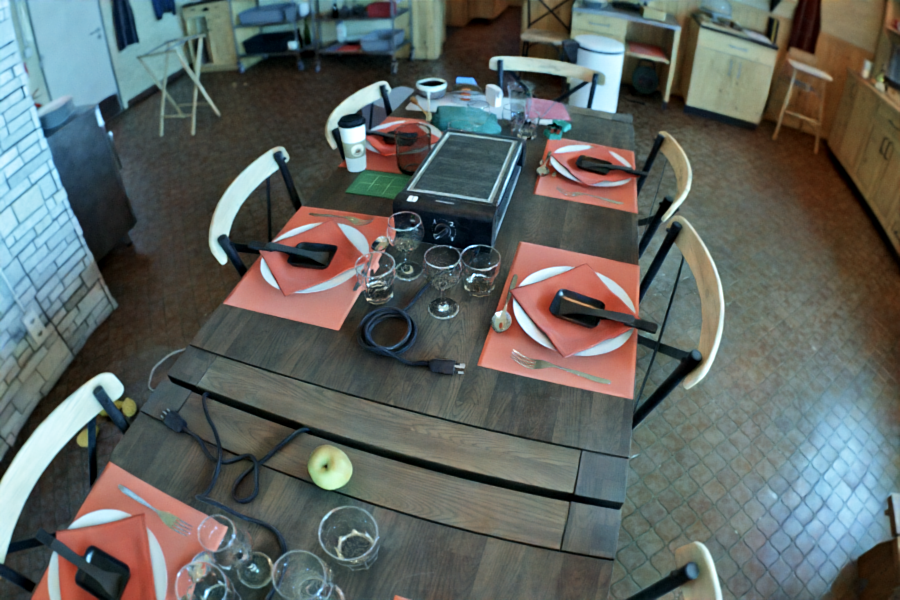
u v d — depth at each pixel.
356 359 0.968
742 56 3.311
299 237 1.223
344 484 0.756
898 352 1.875
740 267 2.364
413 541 0.706
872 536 1.233
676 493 1.508
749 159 3.315
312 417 0.871
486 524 0.726
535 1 4.064
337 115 1.646
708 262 1.038
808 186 3.080
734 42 3.261
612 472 0.780
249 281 1.137
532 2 4.071
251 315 1.056
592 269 1.109
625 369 0.938
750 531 1.365
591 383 0.917
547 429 0.849
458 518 0.734
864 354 1.886
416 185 1.205
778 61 3.590
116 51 4.025
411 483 0.780
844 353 1.903
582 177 1.424
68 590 0.560
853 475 1.441
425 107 1.850
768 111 3.956
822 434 1.602
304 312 1.061
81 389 0.783
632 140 1.672
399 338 1.007
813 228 2.665
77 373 1.881
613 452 0.808
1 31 1.124
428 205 1.140
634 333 1.005
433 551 0.694
